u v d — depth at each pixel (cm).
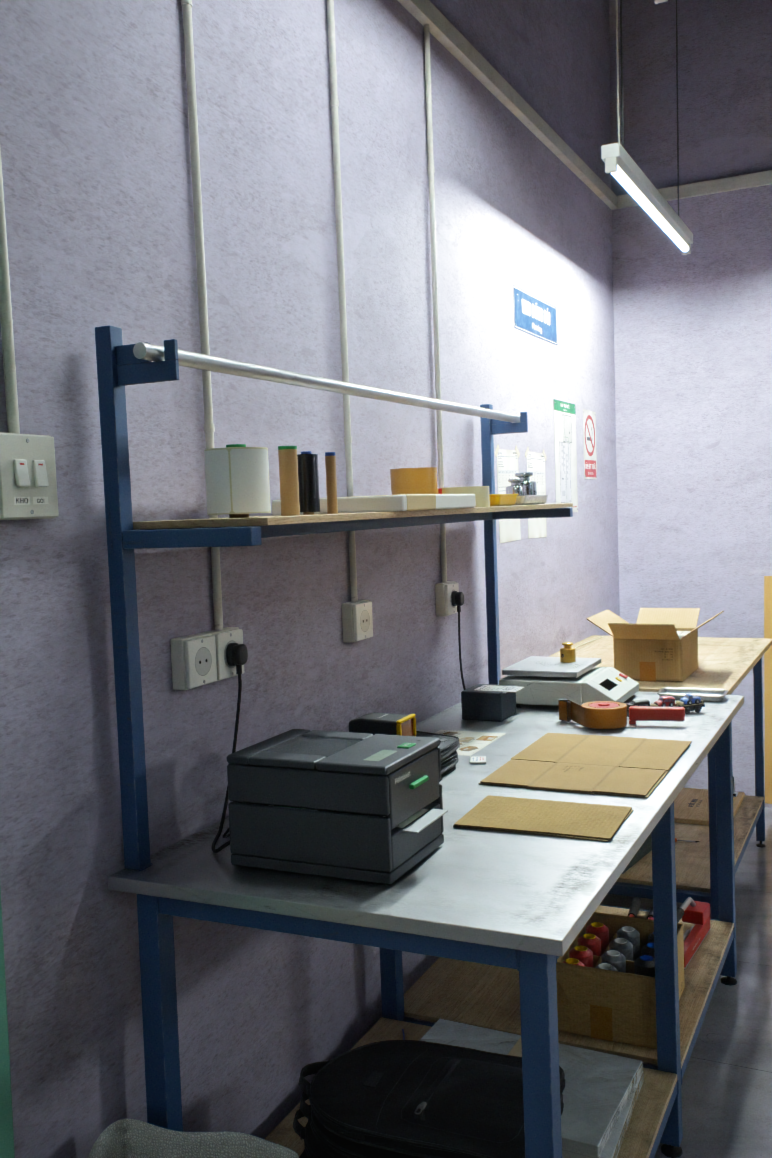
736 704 287.9
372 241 260.1
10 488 149.3
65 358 164.2
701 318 464.6
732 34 451.0
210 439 195.6
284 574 222.2
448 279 304.1
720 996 295.0
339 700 243.9
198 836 188.0
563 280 408.6
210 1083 198.1
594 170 450.0
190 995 192.5
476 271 324.3
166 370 162.5
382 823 158.5
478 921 145.2
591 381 445.7
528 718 279.1
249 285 210.7
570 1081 212.2
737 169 454.0
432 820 166.7
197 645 188.4
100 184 171.7
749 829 375.6
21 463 150.6
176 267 189.5
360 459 253.9
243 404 208.5
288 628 223.6
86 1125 168.2
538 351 380.1
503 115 346.6
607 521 469.7
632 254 474.8
